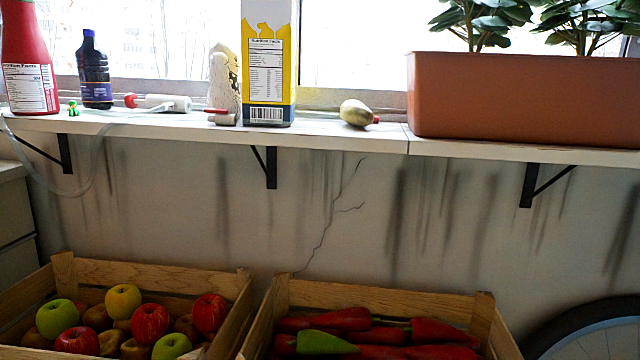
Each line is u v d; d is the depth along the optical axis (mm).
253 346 740
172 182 938
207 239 972
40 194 994
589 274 876
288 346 789
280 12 648
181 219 964
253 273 983
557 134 621
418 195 872
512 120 621
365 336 834
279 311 908
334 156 870
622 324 900
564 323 867
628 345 914
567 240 860
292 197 911
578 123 610
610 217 834
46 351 652
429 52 592
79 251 1030
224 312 856
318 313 921
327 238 930
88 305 996
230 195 929
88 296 988
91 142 934
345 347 758
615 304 853
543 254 876
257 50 667
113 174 952
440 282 927
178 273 934
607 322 862
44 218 1014
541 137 626
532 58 582
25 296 864
